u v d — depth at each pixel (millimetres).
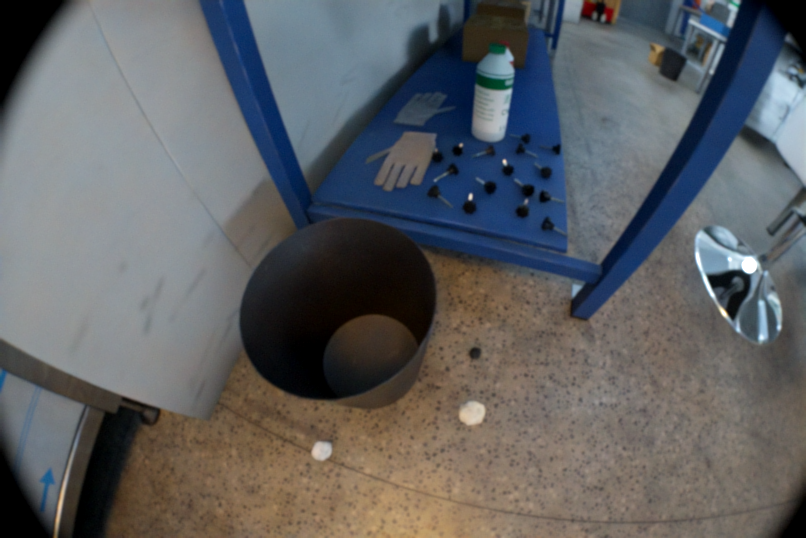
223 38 281
